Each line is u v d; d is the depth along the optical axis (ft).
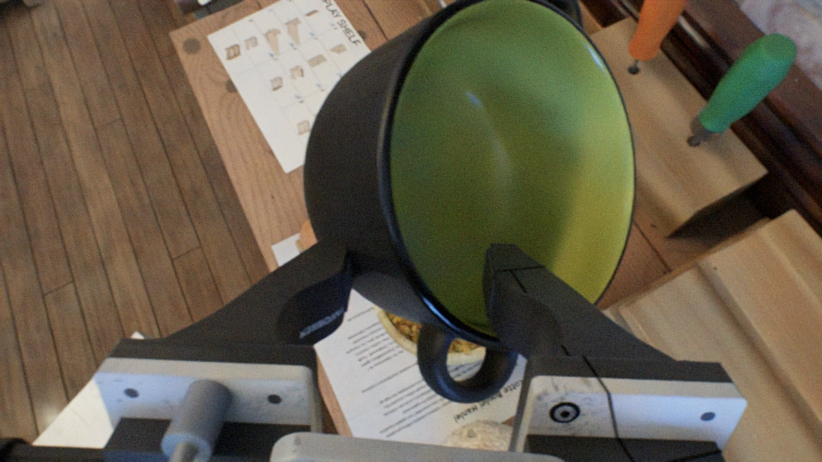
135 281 4.502
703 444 0.364
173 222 4.692
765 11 1.463
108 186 4.860
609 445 0.360
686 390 0.349
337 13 2.022
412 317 0.570
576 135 0.718
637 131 1.515
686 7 1.576
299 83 1.908
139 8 5.658
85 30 5.577
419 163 0.750
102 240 4.659
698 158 1.472
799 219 1.412
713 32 1.531
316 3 2.046
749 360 1.285
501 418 1.458
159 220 4.706
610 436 0.366
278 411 0.358
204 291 4.440
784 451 1.207
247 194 1.755
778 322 1.264
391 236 0.471
